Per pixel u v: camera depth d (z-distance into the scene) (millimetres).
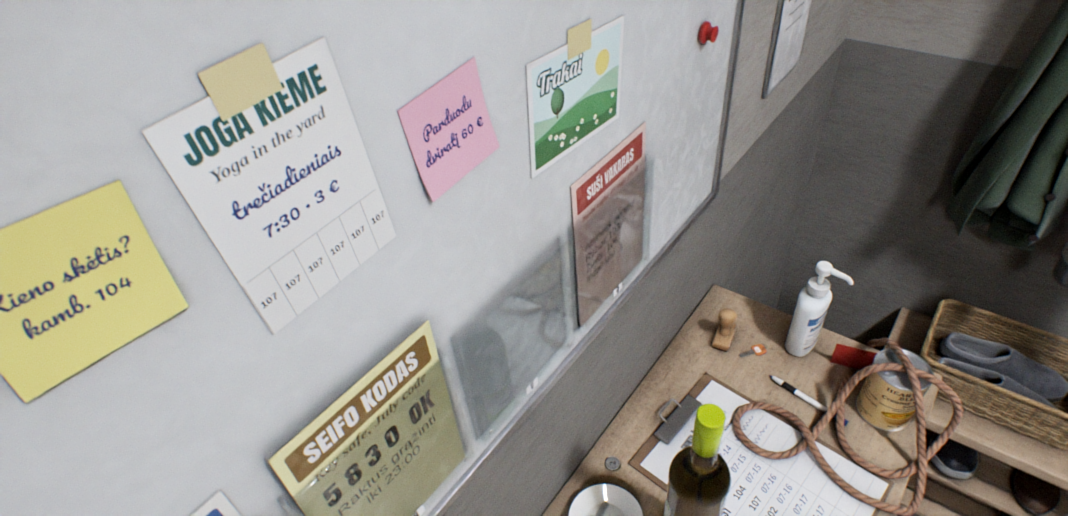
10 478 287
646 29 630
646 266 876
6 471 285
